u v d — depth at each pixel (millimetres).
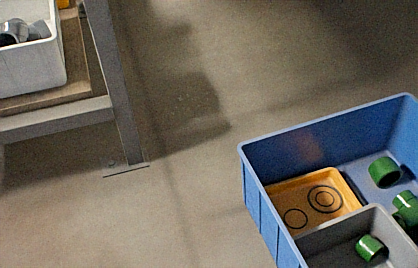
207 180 1004
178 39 1374
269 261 865
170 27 1420
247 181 863
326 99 1164
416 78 1203
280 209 934
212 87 1216
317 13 1435
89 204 974
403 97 923
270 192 952
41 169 1048
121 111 910
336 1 1478
